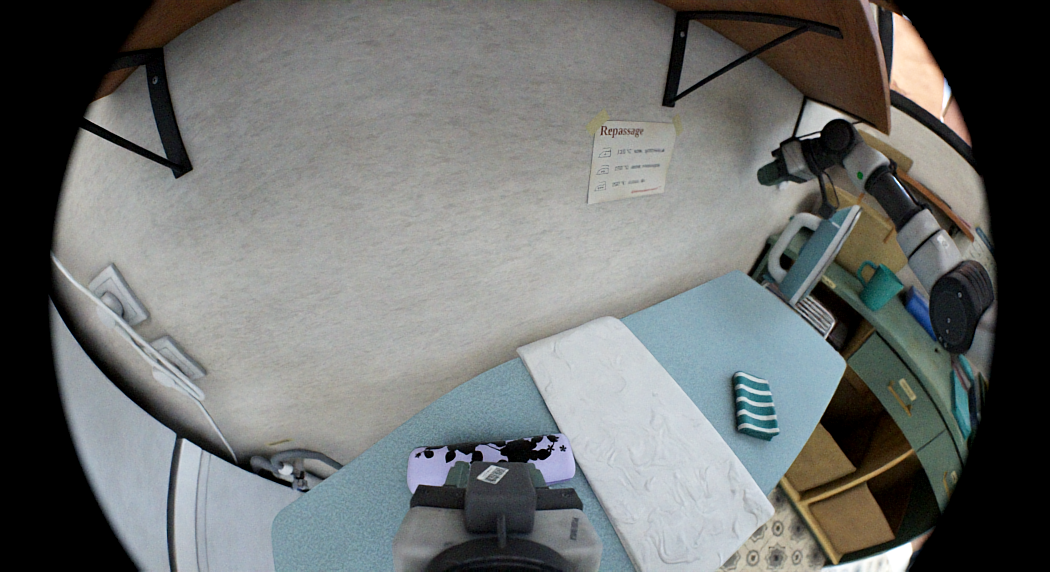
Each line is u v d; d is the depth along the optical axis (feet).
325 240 0.740
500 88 0.669
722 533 0.643
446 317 1.184
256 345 0.829
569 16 0.575
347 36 0.425
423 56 0.536
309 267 0.766
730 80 0.897
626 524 0.729
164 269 0.473
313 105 0.497
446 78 0.598
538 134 0.810
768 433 0.873
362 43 0.453
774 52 0.649
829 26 0.233
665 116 0.931
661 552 0.640
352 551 0.625
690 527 0.689
